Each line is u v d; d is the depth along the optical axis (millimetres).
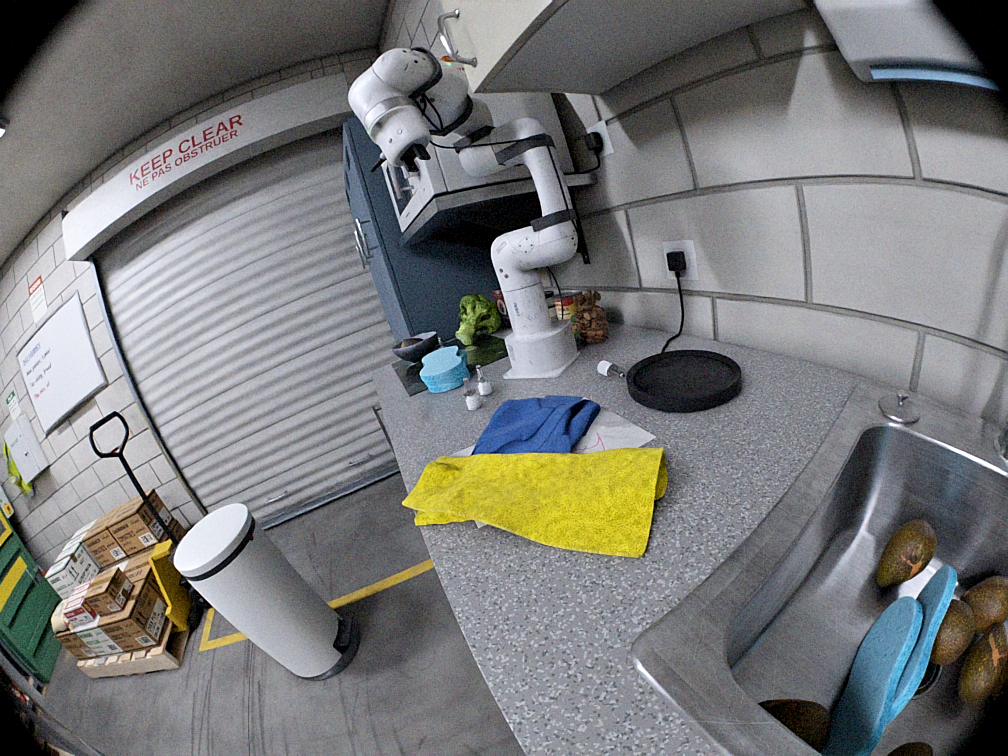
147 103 741
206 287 1495
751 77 284
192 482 1674
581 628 215
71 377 1103
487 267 1215
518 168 659
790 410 350
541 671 191
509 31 309
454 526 357
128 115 696
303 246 1694
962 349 171
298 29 955
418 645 1057
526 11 263
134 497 1508
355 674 954
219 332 1597
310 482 2028
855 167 233
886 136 162
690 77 370
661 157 526
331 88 1251
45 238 709
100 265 1078
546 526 312
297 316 1784
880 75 94
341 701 843
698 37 290
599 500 312
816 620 237
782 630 252
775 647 239
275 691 860
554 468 373
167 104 881
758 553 212
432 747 678
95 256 1041
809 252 371
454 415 620
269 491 1921
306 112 1250
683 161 491
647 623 202
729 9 194
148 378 1423
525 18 273
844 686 149
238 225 1485
